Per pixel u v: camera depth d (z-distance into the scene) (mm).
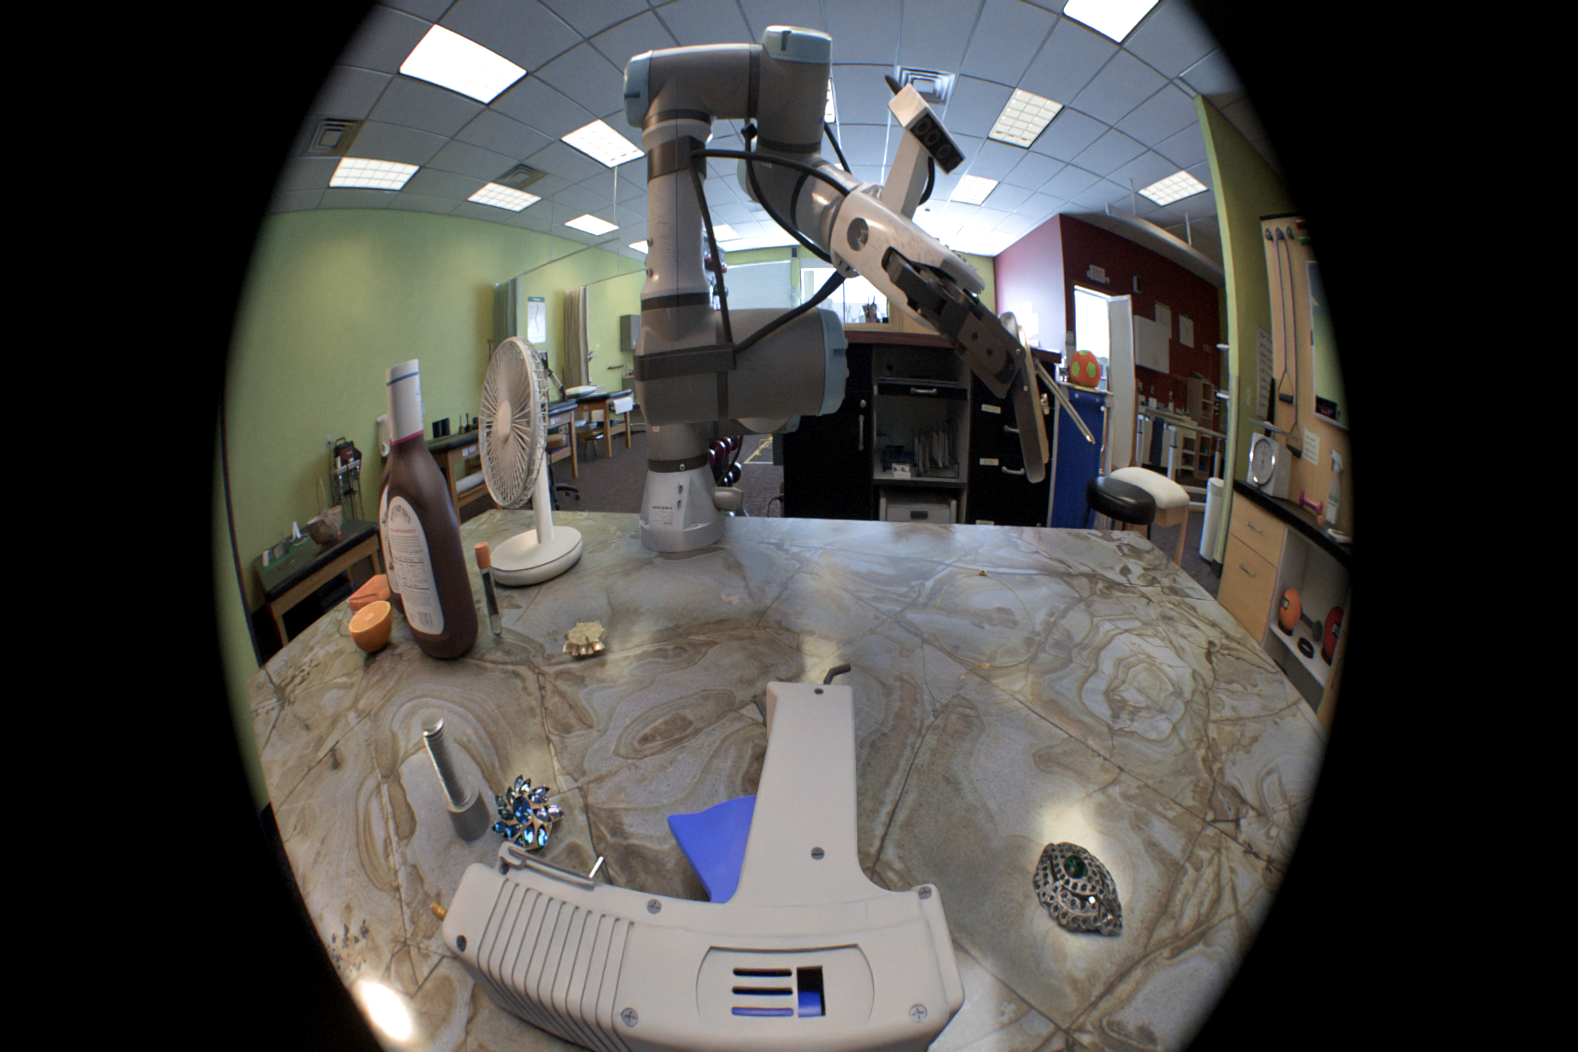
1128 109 1896
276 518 1598
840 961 109
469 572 510
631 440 7533
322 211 1543
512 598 449
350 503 2792
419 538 285
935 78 2787
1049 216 5343
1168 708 224
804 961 110
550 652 360
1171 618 329
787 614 429
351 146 1252
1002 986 115
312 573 1317
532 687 312
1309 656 413
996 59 2223
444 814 178
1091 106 2203
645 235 7757
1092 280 5202
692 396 332
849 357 1727
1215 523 2057
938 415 2223
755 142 345
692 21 2138
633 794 233
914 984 96
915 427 2262
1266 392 1452
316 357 2018
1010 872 167
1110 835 160
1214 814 123
